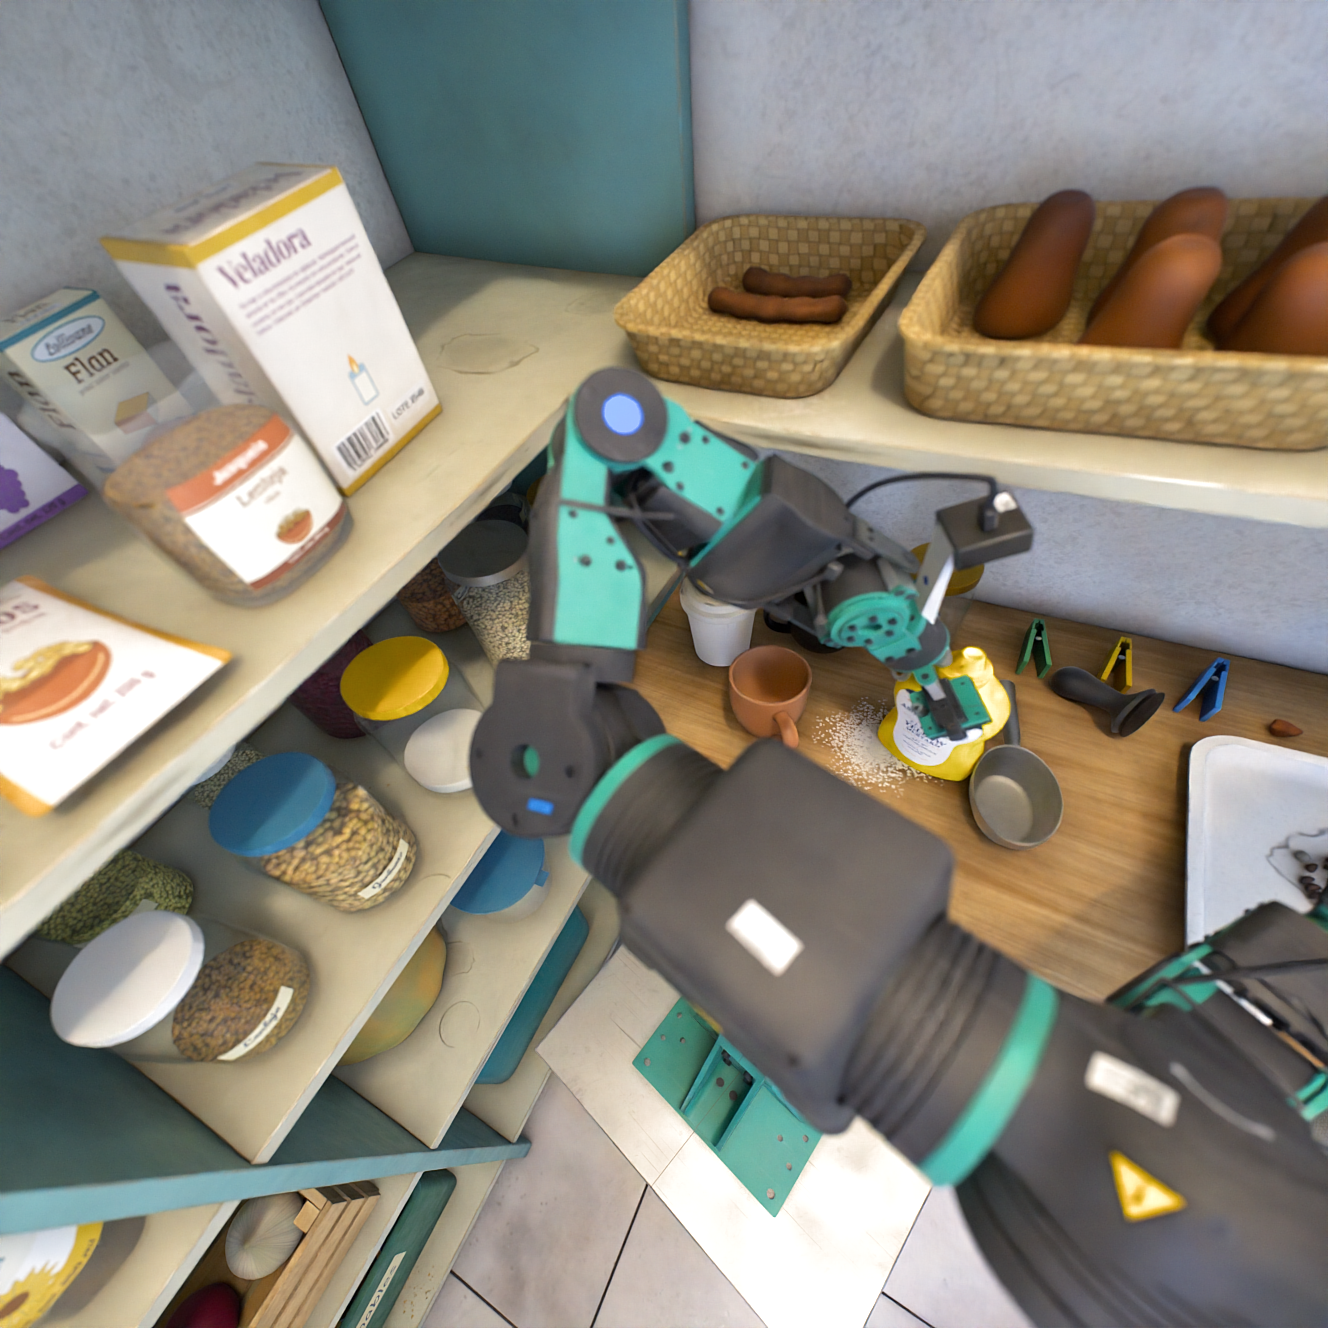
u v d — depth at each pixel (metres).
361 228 0.456
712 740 0.754
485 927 1.002
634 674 0.829
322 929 0.653
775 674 0.743
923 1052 0.261
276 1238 0.768
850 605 0.442
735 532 0.419
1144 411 0.397
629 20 0.536
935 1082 0.256
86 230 0.547
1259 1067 0.377
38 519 0.514
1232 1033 0.397
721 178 0.608
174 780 0.366
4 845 0.341
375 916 0.654
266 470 0.393
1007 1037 0.257
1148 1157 0.225
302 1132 0.667
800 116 0.551
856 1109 0.289
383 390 0.503
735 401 0.503
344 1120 0.767
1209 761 0.669
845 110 0.536
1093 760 0.690
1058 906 0.608
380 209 0.749
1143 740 0.698
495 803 0.381
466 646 0.869
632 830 0.330
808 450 0.477
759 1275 0.766
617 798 0.338
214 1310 0.744
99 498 0.532
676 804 0.332
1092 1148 0.235
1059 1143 0.242
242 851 0.508
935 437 0.444
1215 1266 0.214
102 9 0.520
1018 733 0.674
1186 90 0.456
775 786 0.306
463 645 0.871
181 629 0.427
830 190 0.578
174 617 0.435
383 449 0.516
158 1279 0.512
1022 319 0.476
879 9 0.488
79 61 0.518
